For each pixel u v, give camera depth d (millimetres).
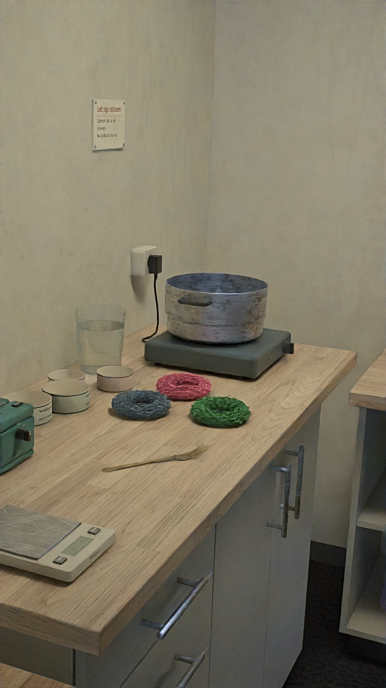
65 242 2023
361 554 2465
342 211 2638
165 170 2469
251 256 2788
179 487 1468
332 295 2713
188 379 1966
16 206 1822
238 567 1676
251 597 1791
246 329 2081
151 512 1376
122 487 1460
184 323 2080
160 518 1357
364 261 2648
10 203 1801
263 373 2095
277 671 2097
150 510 1382
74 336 2122
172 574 1353
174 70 2433
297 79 2597
